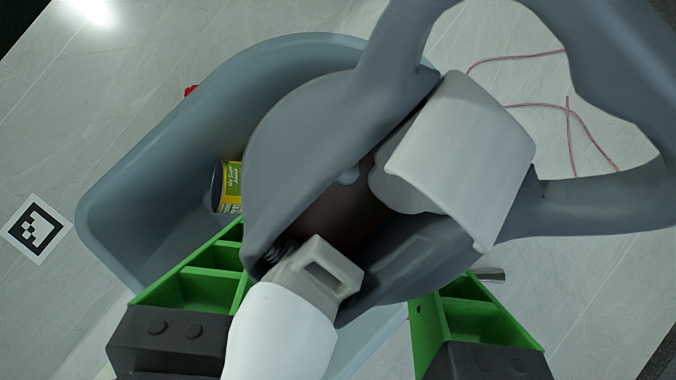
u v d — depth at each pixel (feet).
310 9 2.039
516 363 0.336
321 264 0.265
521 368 0.333
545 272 2.052
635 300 2.069
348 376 1.137
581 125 2.086
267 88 1.456
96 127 1.970
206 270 0.382
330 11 2.043
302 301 0.259
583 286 2.059
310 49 1.216
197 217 1.813
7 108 1.953
